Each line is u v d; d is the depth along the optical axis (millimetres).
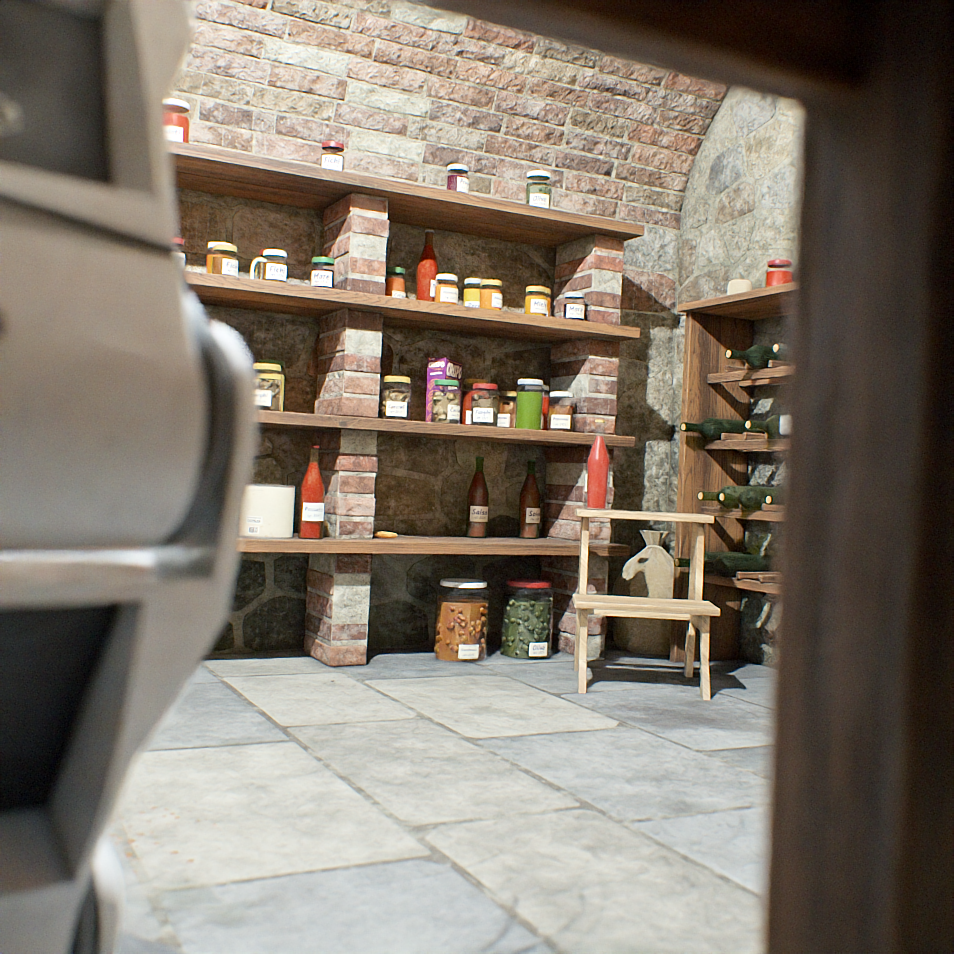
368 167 3482
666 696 2953
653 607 2960
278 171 2978
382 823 1768
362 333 3178
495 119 3614
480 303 3358
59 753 622
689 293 3981
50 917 617
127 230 544
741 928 1414
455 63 3449
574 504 3581
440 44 3389
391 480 3539
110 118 613
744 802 1985
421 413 3582
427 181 3577
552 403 3727
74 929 645
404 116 3493
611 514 3137
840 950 378
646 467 4001
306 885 1490
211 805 1822
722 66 365
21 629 552
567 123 3723
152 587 557
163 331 532
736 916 1453
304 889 1475
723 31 358
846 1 383
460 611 3333
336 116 3402
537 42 3481
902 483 363
